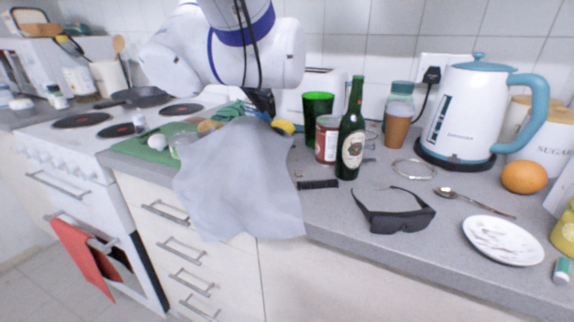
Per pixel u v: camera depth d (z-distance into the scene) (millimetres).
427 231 417
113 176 741
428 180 553
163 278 940
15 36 1157
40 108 1041
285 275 579
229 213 527
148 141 636
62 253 1496
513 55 664
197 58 362
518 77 492
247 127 515
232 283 713
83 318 1164
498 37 661
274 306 666
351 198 497
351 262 465
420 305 438
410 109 628
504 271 349
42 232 1517
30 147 865
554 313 316
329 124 567
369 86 857
